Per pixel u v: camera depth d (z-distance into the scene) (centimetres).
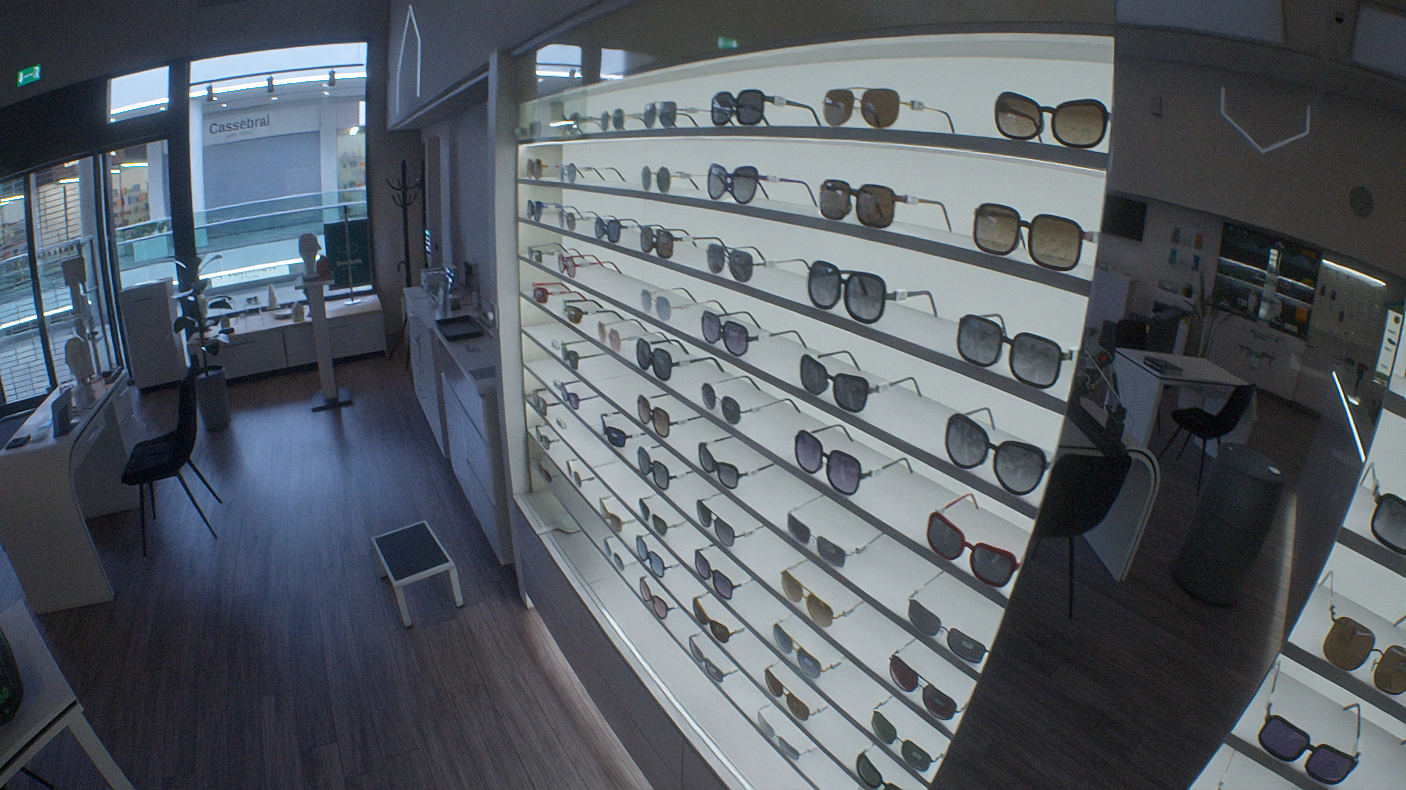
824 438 101.7
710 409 110.1
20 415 310.4
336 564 243.8
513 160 180.5
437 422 334.8
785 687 103.3
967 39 56.8
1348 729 31.4
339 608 217.6
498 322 195.7
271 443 342.7
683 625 141.8
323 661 188.5
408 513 291.2
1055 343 54.8
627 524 160.2
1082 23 43.8
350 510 286.2
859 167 90.9
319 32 437.3
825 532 96.9
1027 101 51.4
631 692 150.1
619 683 156.8
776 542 114.6
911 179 83.2
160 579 201.5
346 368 482.8
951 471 67.8
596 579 176.7
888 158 85.9
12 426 289.0
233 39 385.0
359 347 495.9
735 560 110.2
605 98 157.8
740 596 117.2
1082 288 50.8
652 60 105.8
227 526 252.3
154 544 222.5
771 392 118.9
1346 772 25.5
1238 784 41.5
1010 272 57.4
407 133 528.2
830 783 99.8
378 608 222.6
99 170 332.8
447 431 329.2
